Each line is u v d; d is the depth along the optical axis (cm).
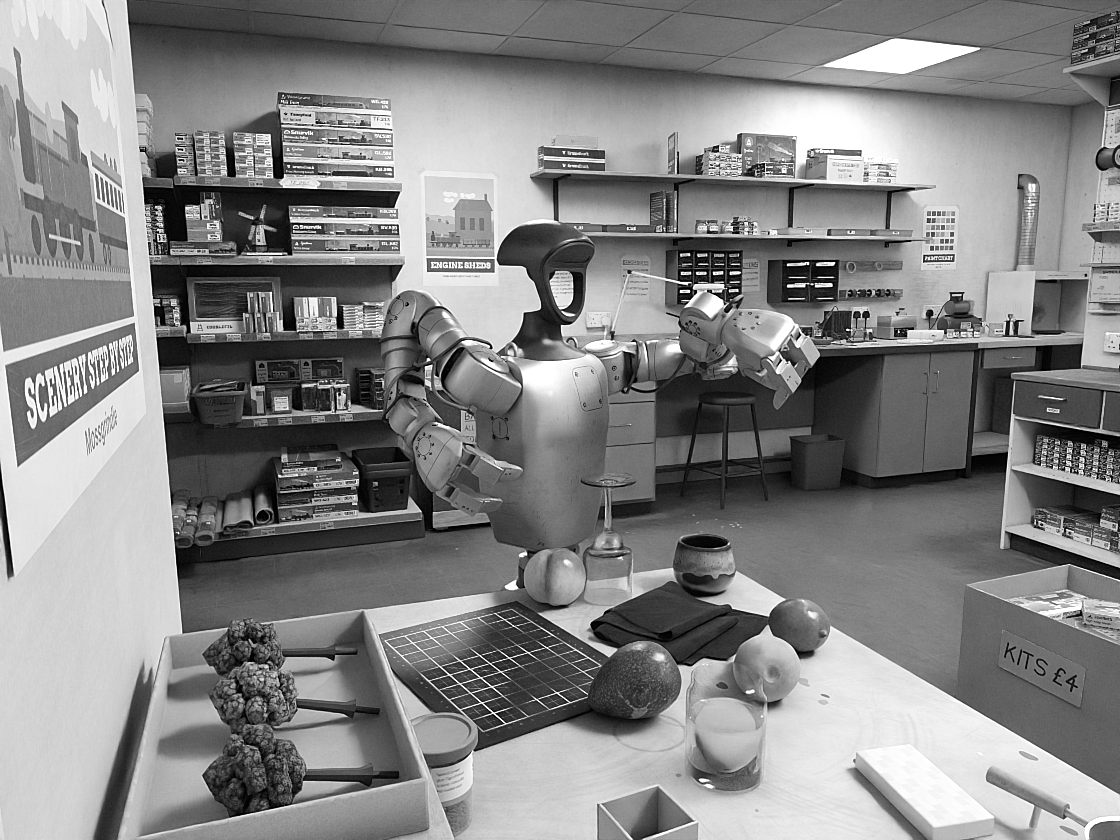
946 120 553.4
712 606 110.3
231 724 49.3
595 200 478.5
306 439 441.2
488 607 113.8
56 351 38.6
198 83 401.0
